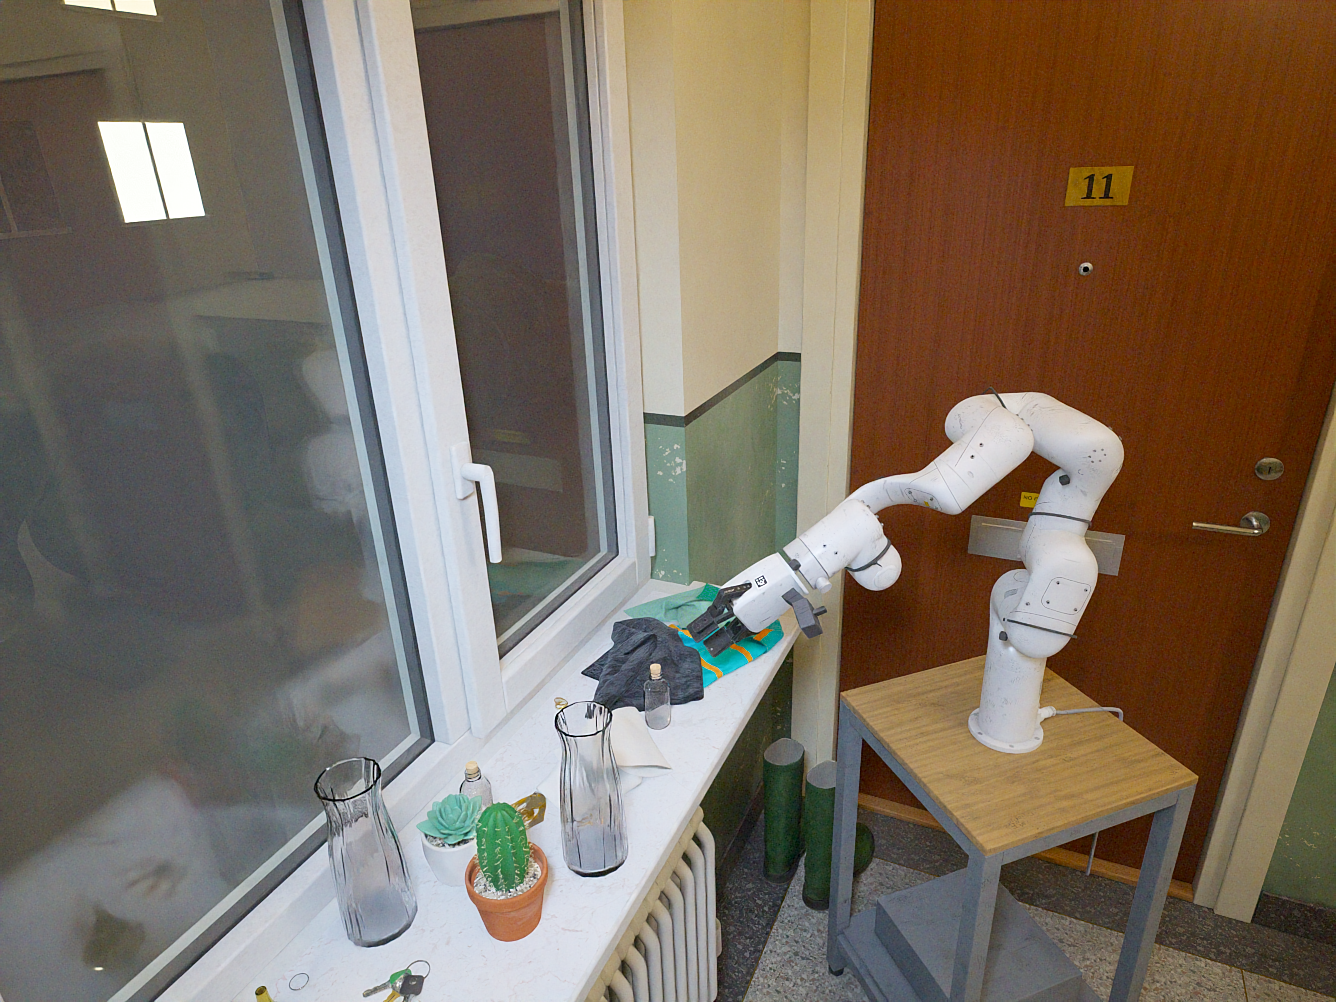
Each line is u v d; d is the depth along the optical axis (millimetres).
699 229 1464
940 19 1615
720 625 1426
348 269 907
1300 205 1487
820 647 2208
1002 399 1291
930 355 1857
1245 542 1725
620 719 1190
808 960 1932
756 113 1636
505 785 1143
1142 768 1395
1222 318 1599
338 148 857
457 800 989
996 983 1595
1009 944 1671
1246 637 1792
